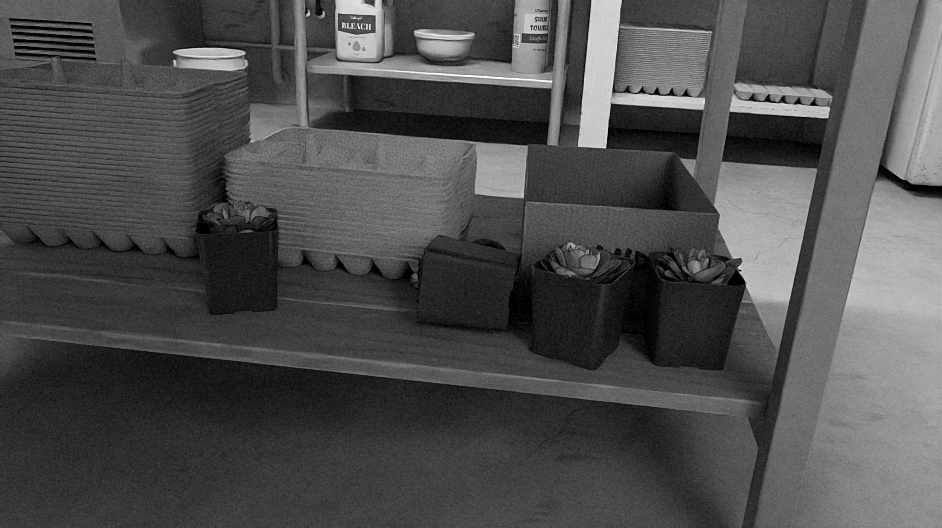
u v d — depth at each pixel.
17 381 1.124
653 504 0.934
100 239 1.076
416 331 0.887
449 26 2.982
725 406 0.783
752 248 1.803
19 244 1.078
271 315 0.908
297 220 1.000
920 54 2.274
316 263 1.026
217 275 0.882
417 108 3.113
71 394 1.099
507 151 2.585
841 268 0.677
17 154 1.016
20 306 0.899
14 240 1.076
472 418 1.089
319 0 2.978
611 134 2.914
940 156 2.220
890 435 1.098
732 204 2.129
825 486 0.982
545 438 1.052
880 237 1.921
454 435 1.049
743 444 1.060
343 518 0.886
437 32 2.786
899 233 1.958
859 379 1.245
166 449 0.991
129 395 1.103
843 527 0.911
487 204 1.350
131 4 2.590
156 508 0.887
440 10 2.965
